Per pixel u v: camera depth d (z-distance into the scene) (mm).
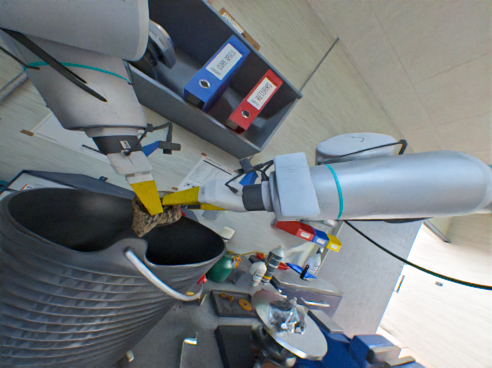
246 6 800
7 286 125
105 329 151
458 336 1945
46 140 546
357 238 1328
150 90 509
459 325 1984
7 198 160
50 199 245
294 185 154
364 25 965
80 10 104
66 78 153
